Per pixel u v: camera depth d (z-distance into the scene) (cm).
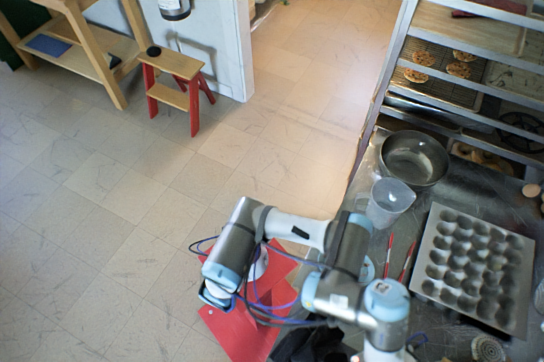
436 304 97.5
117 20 260.8
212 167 230.2
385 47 296.0
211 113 255.8
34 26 280.3
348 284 56.5
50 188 221.8
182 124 250.2
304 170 229.0
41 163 232.1
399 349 54.3
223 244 66.0
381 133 130.3
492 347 82.2
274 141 241.9
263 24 313.2
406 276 101.7
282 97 264.5
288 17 318.8
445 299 97.7
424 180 118.7
